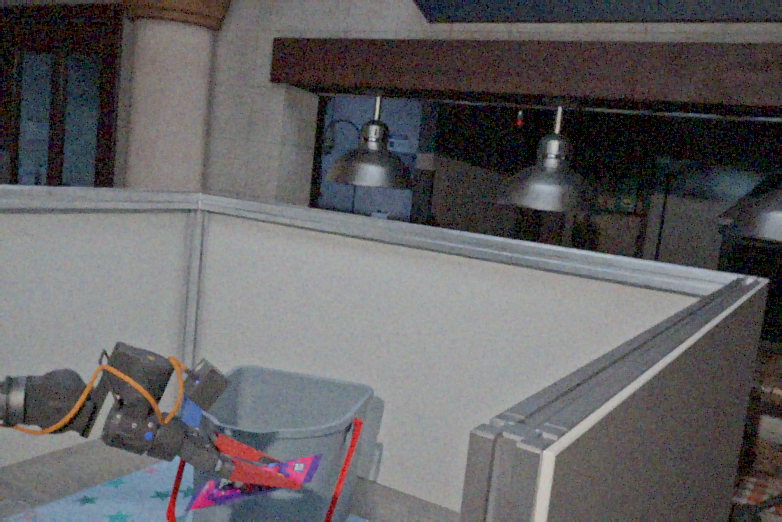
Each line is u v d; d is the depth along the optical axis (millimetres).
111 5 3185
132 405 897
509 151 5796
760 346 2141
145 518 1452
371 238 1698
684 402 693
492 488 390
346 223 1693
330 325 1770
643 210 5590
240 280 1907
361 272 1717
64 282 1660
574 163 7039
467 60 2320
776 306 4512
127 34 3165
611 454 472
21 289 1575
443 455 1633
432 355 1634
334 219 1698
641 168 6336
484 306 1564
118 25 3169
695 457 822
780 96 1880
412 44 2418
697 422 791
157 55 2802
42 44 3499
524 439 383
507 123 5684
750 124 5204
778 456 1932
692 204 5429
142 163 2859
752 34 1934
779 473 1933
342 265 1743
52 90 3478
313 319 1794
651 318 1392
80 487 1551
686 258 5470
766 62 1892
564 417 425
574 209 2198
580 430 406
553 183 2217
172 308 1942
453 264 1596
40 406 851
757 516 1534
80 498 1503
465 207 5314
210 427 1298
